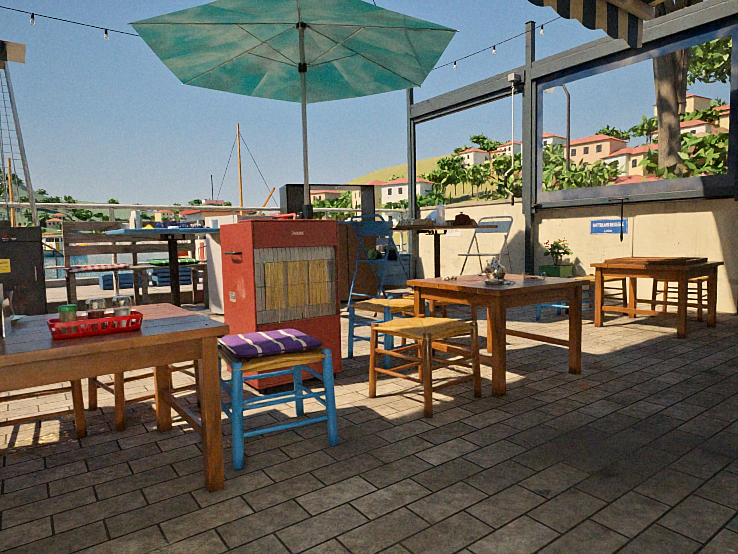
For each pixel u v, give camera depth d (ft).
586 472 4.356
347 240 15.506
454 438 5.146
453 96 19.105
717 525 3.535
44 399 6.743
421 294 7.719
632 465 4.467
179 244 15.988
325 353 4.957
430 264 21.374
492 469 4.451
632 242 14.281
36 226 12.337
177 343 3.956
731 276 12.345
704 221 12.751
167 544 3.460
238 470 4.543
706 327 10.626
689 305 10.962
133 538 3.539
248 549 3.384
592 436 5.117
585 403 6.103
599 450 4.787
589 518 3.657
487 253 16.891
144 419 5.899
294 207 15.173
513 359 8.306
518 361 8.170
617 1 10.855
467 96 18.524
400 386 6.961
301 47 12.492
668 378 7.050
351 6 10.457
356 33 12.932
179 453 4.935
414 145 21.417
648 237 13.910
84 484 4.346
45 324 4.331
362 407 6.142
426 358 5.711
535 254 16.992
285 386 7.084
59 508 3.962
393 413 5.910
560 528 3.542
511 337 10.060
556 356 8.441
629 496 3.947
